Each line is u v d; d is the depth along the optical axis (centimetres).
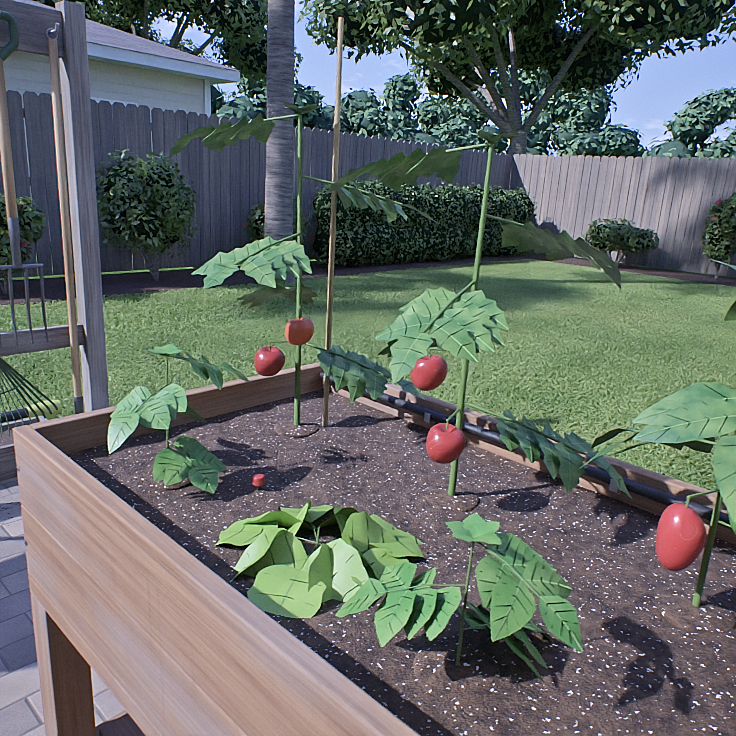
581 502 89.4
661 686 56.5
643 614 66.4
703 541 61.1
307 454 99.2
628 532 82.0
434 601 52.2
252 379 117.2
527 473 97.2
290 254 91.6
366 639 60.1
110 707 141.2
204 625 58.8
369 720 44.6
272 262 89.5
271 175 679.8
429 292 75.4
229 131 96.4
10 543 199.4
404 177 85.2
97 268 234.1
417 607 53.1
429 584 54.7
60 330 232.1
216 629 57.3
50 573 88.7
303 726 49.9
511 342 493.2
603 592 69.3
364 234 845.1
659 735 51.4
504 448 102.0
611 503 88.8
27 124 612.0
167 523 78.0
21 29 201.1
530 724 51.6
